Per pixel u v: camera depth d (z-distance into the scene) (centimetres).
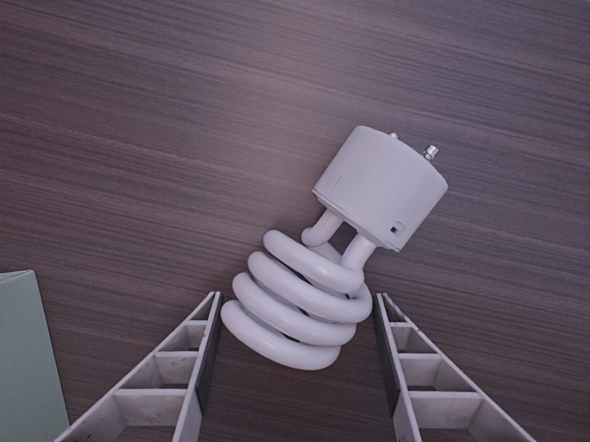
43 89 17.6
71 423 20.0
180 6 17.2
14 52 17.4
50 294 19.0
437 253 19.1
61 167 18.2
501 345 19.9
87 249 18.7
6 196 18.3
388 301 15.7
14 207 18.4
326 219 16.5
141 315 19.3
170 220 18.6
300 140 18.2
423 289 19.4
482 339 19.8
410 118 18.1
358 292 16.3
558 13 17.6
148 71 17.6
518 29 17.7
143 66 17.6
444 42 17.7
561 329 19.8
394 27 17.5
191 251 18.9
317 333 13.9
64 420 19.6
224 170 18.3
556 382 20.3
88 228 18.6
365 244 14.7
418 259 19.1
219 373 19.8
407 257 19.1
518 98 18.1
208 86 17.8
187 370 13.7
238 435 20.3
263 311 13.9
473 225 19.0
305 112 18.0
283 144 18.2
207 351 13.5
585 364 20.1
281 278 13.9
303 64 17.7
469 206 18.8
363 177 13.8
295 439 20.4
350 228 18.9
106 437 12.3
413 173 13.5
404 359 13.3
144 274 19.0
